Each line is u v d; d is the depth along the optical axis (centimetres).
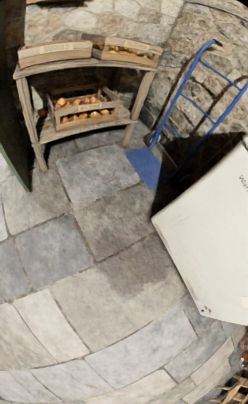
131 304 75.9
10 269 67.1
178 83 83.9
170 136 122.6
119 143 124.1
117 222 95.3
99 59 45.5
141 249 91.5
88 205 95.5
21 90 39.1
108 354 58.0
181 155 121.5
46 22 24.7
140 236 94.8
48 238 81.2
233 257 44.7
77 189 98.1
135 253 89.6
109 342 62.3
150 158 124.0
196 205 56.8
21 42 29.9
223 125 73.0
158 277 86.1
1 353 36.0
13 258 70.3
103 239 88.9
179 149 120.2
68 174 101.0
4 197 82.9
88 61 43.8
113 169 111.0
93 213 94.0
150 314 74.9
